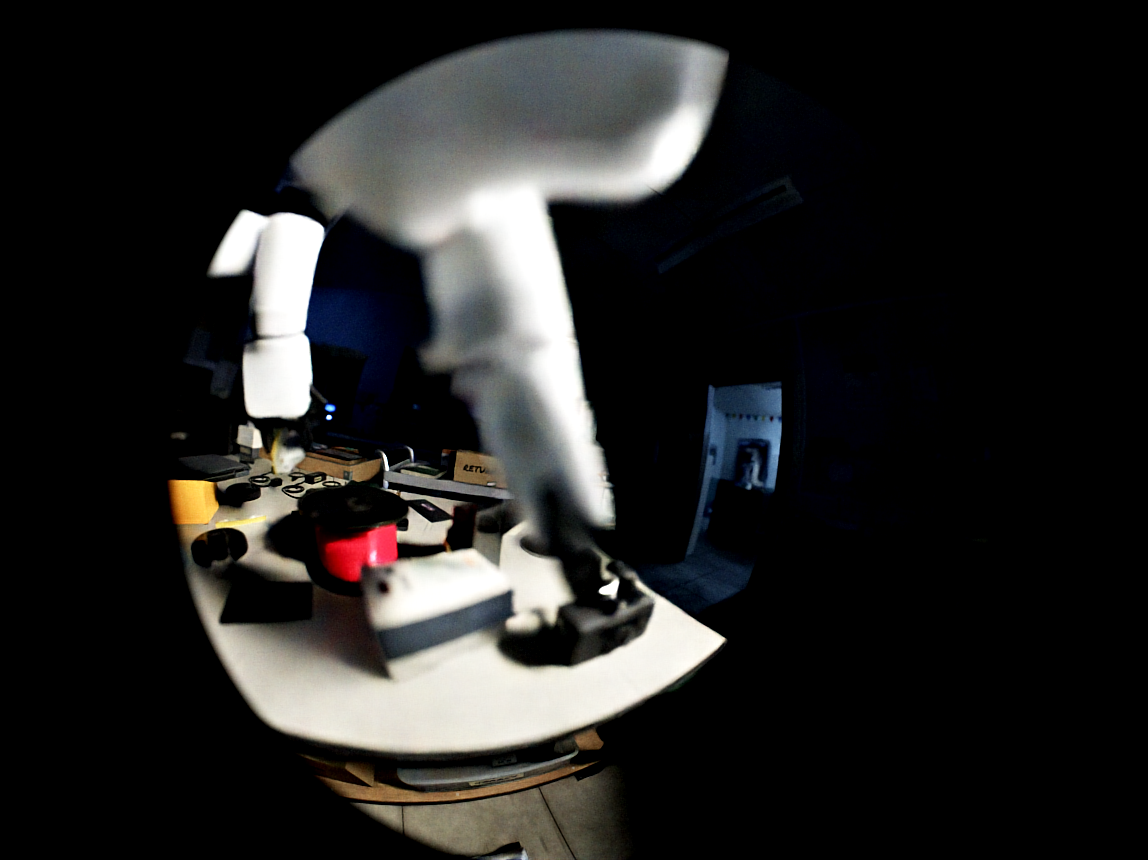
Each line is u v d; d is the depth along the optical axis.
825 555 0.679
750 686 0.551
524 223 0.073
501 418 0.092
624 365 3.650
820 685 0.372
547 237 1.292
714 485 5.302
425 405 2.266
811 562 0.736
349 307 1.461
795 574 0.794
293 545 0.143
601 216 1.045
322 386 1.452
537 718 0.112
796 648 0.608
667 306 2.014
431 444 2.177
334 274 1.033
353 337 1.601
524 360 0.095
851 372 0.927
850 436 0.960
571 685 0.163
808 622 0.623
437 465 1.062
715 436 5.150
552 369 0.095
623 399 3.681
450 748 0.054
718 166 0.452
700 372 2.380
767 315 1.567
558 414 0.098
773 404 3.672
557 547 0.093
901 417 0.581
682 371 2.605
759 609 0.902
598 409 2.956
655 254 1.313
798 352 1.351
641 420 3.214
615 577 0.290
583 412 3.272
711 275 1.384
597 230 1.189
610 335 2.925
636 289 1.858
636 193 0.802
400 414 2.059
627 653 0.225
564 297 2.175
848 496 0.918
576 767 0.203
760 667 0.658
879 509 0.692
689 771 0.213
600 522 0.123
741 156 0.335
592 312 2.421
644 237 1.186
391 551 0.250
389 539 0.247
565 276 1.807
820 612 0.590
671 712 0.499
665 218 0.960
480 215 0.058
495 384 0.089
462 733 0.073
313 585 0.120
